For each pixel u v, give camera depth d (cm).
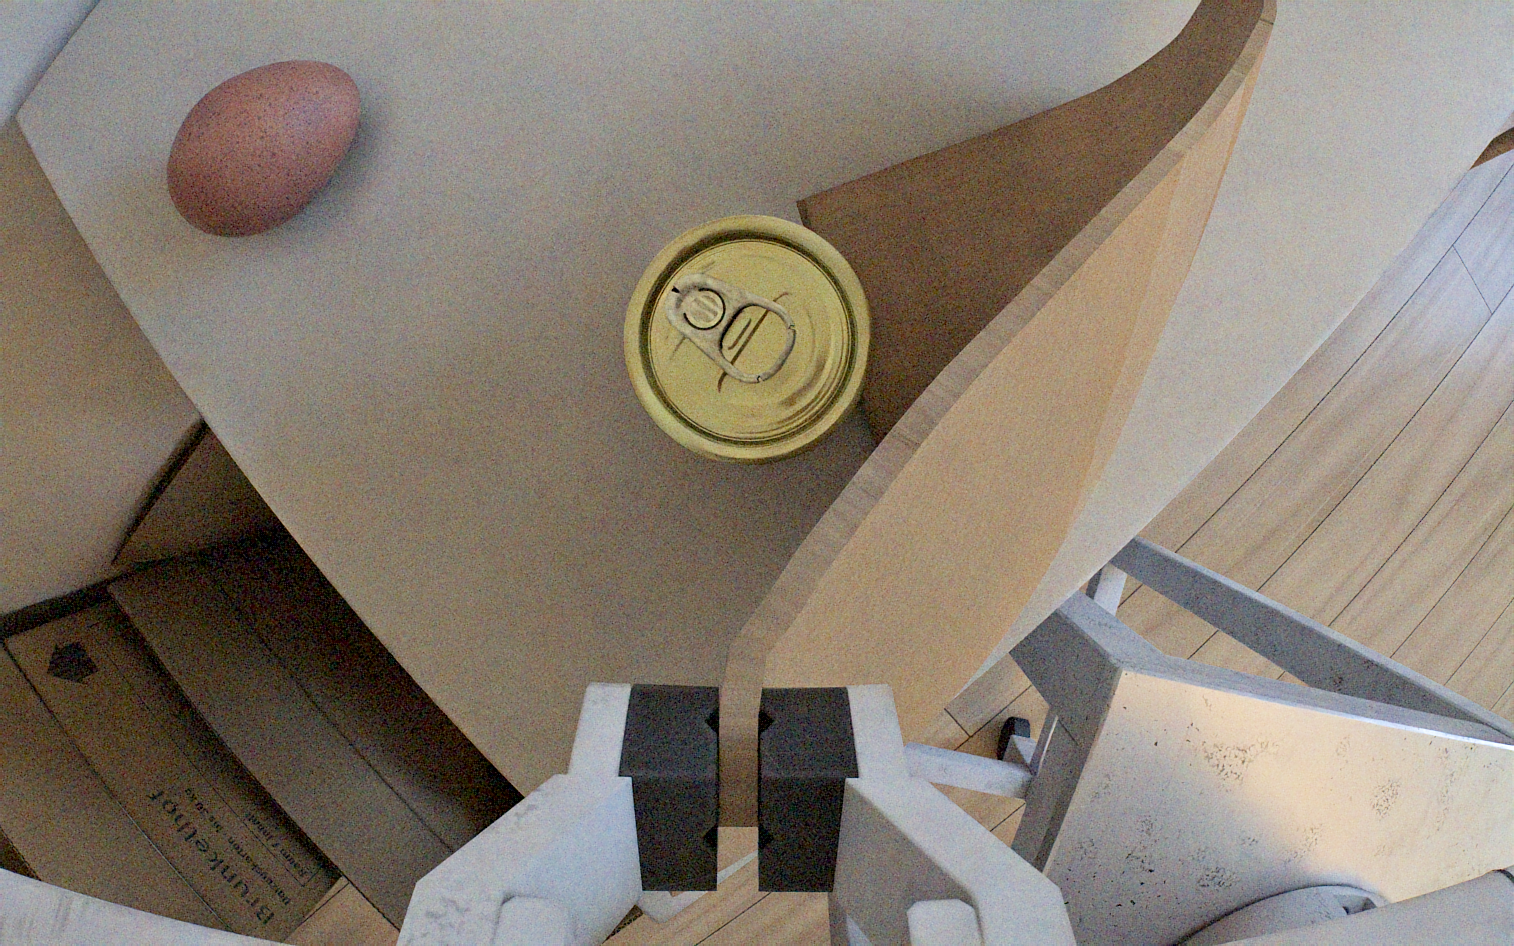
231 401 33.0
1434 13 28.2
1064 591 32.2
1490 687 125.1
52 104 31.9
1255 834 32.9
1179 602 82.5
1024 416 15.6
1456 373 119.4
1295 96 29.3
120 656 82.3
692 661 33.2
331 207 31.9
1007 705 129.8
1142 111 27.8
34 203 40.1
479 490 32.8
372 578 33.5
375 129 31.4
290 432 33.0
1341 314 30.3
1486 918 5.2
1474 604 123.7
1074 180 29.3
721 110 30.8
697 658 33.1
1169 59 26.9
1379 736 32.1
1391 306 119.1
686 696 10.0
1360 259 30.0
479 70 31.0
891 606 17.0
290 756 90.7
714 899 135.9
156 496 82.2
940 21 30.0
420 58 31.0
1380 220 29.7
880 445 11.2
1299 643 59.6
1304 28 28.9
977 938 6.8
